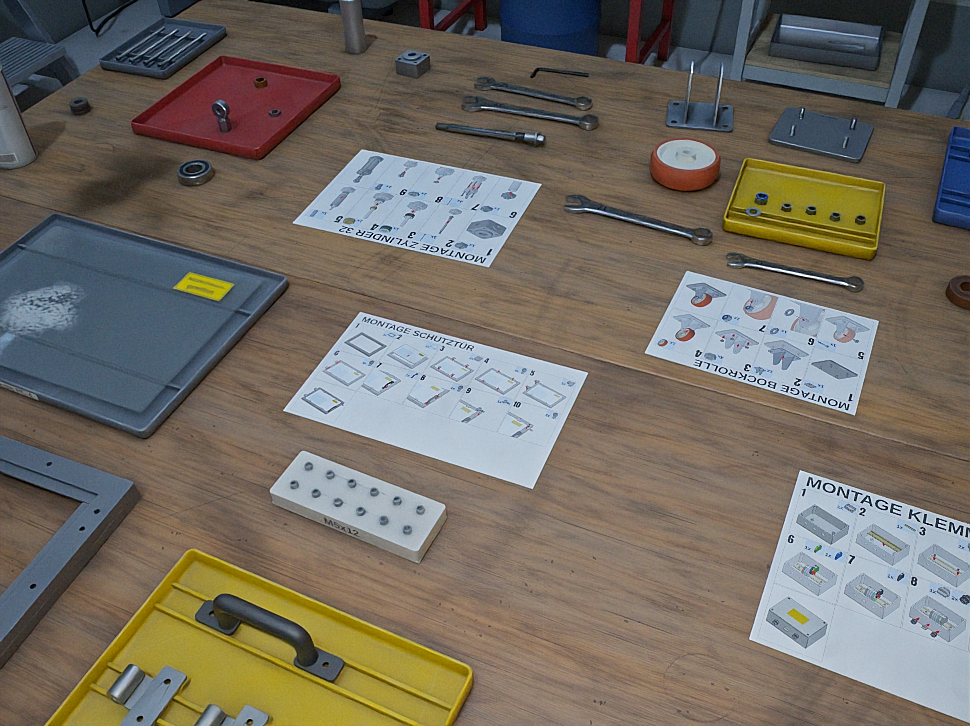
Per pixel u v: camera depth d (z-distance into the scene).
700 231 1.213
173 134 1.423
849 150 1.350
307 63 1.627
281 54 1.658
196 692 0.761
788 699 0.747
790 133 1.382
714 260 1.177
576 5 3.218
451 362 1.051
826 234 1.203
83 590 0.841
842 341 1.058
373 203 1.293
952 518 0.873
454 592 0.830
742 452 0.941
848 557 0.844
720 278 1.150
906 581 0.823
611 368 1.037
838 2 3.296
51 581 0.821
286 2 4.104
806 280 1.142
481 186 1.317
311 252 1.214
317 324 1.107
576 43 3.319
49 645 0.801
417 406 1.001
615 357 1.050
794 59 3.057
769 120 1.435
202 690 0.763
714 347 1.057
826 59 3.013
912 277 1.141
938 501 0.888
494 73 1.577
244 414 1.000
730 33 3.537
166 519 0.899
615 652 0.783
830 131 1.391
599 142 1.399
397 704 0.750
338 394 1.018
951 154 1.330
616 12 3.673
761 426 0.967
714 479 0.917
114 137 1.455
